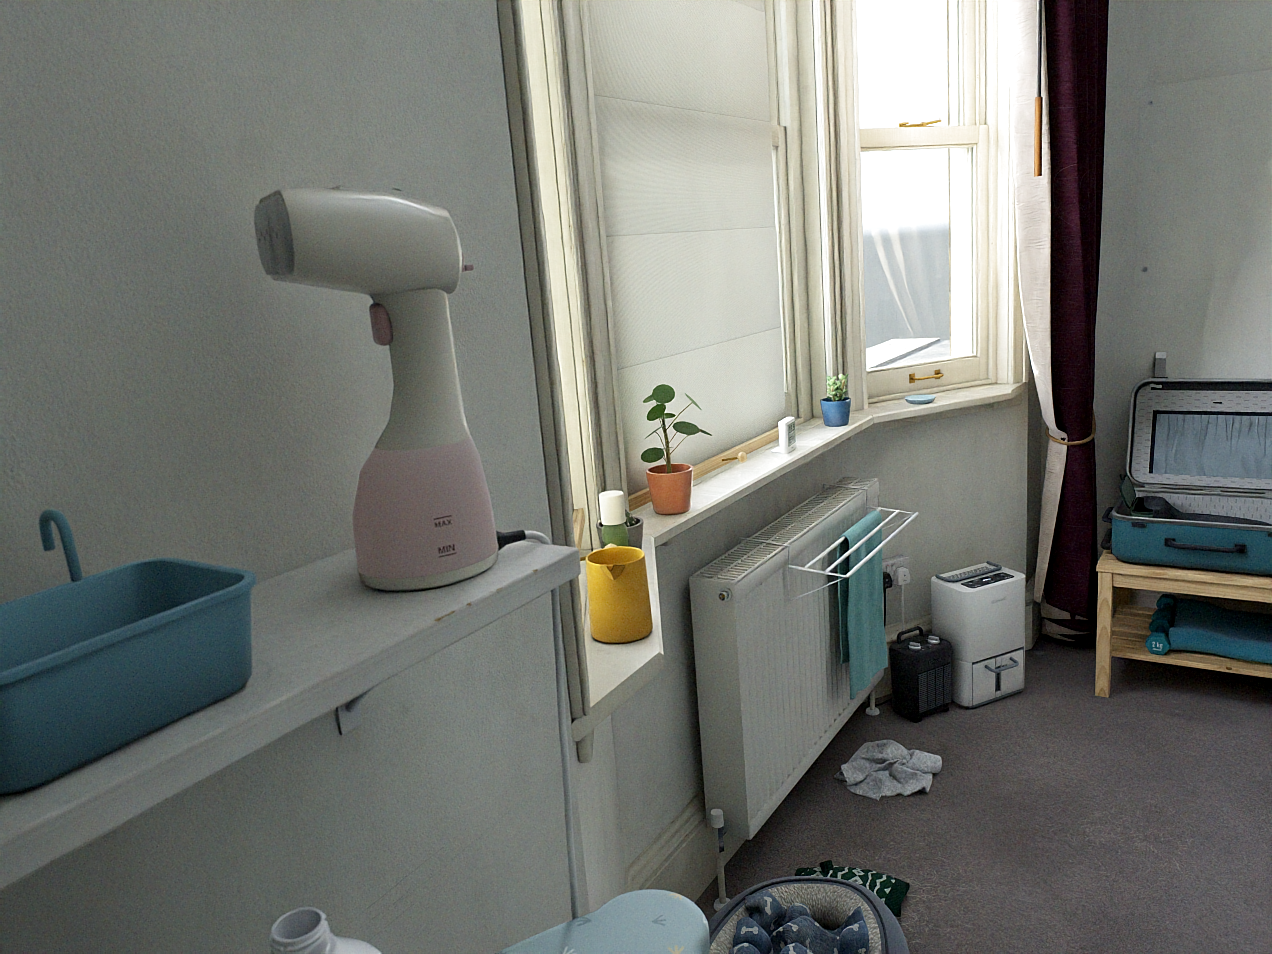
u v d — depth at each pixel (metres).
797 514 2.441
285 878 0.762
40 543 0.594
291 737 0.760
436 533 0.669
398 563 0.668
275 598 0.686
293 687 0.535
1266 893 2.052
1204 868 2.145
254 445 0.717
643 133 1.914
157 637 0.483
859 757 2.645
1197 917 1.999
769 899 1.938
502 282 0.942
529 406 0.987
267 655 0.583
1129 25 2.958
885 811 2.450
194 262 0.670
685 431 1.814
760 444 2.396
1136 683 3.007
